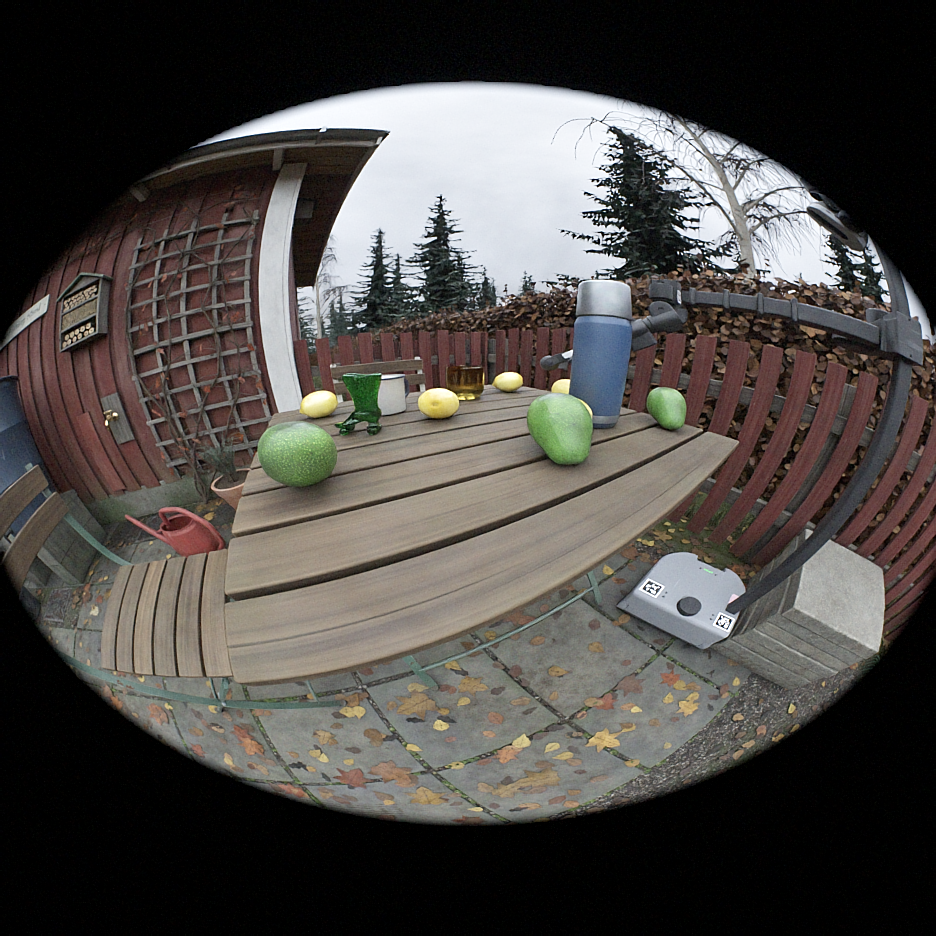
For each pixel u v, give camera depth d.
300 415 0.480
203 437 1.069
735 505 0.722
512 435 0.344
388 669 0.475
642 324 0.393
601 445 0.309
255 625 0.084
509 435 0.343
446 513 0.188
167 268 0.485
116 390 0.646
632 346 0.430
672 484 0.215
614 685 0.384
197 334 0.793
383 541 0.158
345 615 0.102
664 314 0.362
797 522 0.503
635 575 0.782
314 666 0.070
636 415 0.451
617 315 0.274
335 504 0.196
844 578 0.213
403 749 0.208
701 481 0.219
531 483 0.227
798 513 0.502
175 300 0.635
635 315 1.279
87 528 0.523
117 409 0.678
